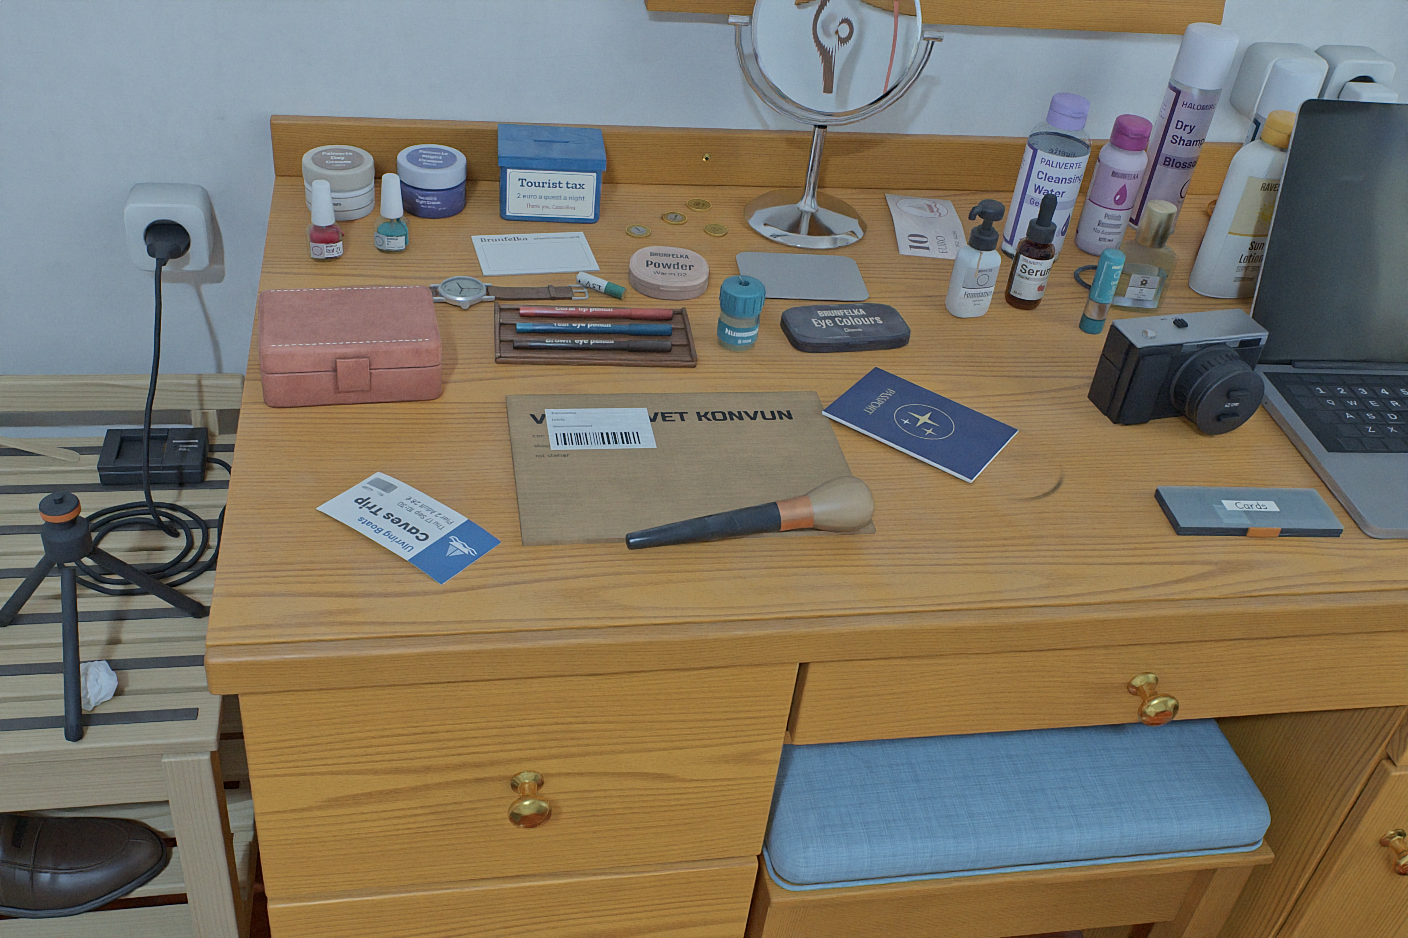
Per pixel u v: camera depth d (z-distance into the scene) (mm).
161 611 1148
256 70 1210
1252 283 1257
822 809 1110
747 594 866
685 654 838
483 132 1264
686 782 931
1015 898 1200
